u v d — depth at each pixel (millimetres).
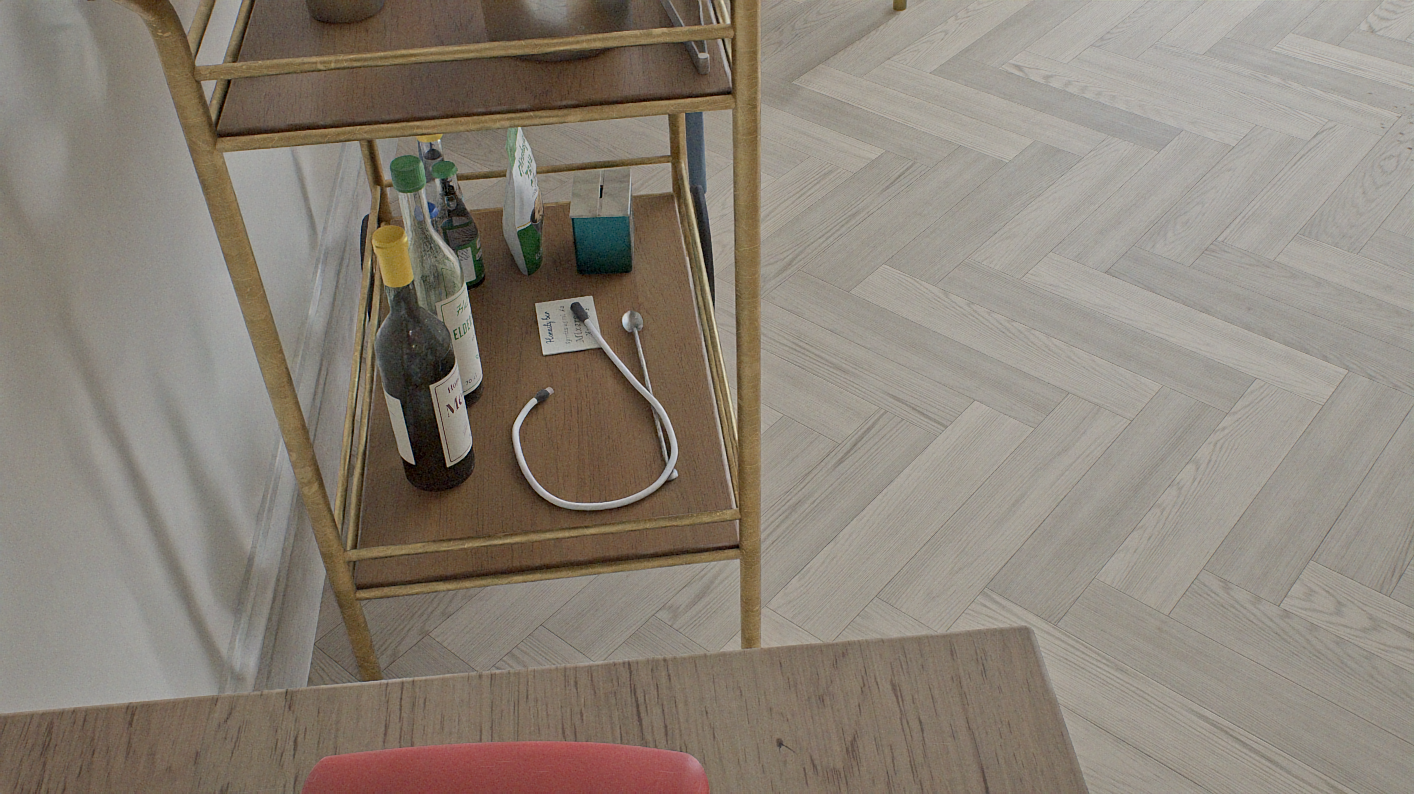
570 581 1565
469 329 1439
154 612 1089
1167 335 1872
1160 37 2532
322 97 1008
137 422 1084
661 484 1389
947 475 1678
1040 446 1713
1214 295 1937
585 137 2315
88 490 979
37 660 879
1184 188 2146
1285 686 1428
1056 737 514
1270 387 1785
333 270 1757
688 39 958
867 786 500
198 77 932
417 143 2316
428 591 1306
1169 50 2492
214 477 1264
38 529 895
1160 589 1532
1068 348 1857
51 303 942
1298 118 2298
